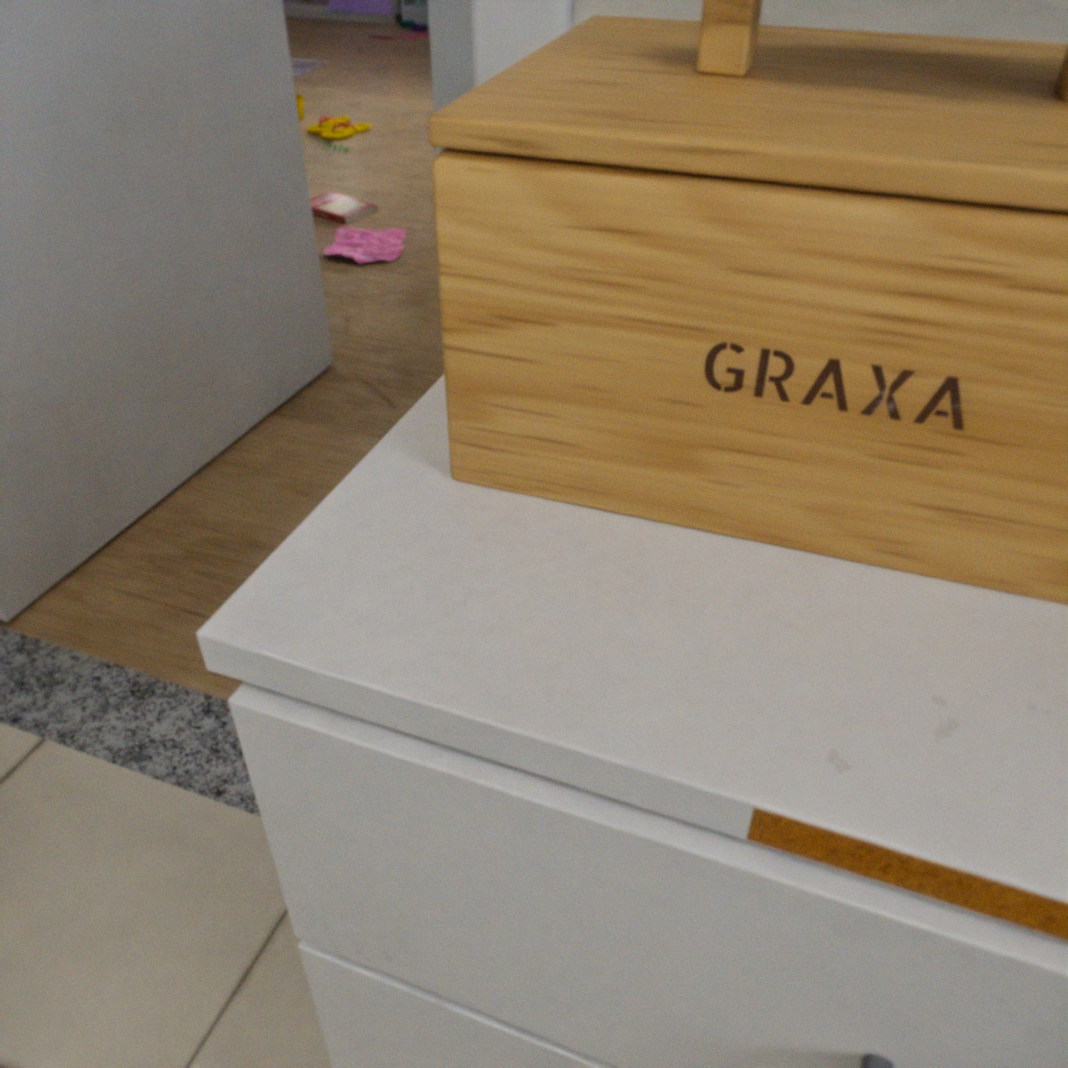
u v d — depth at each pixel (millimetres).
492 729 289
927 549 333
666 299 312
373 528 364
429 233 2814
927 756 277
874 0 469
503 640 316
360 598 332
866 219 277
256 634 318
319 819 348
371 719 310
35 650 1439
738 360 316
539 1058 396
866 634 317
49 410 1452
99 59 1383
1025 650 311
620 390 338
